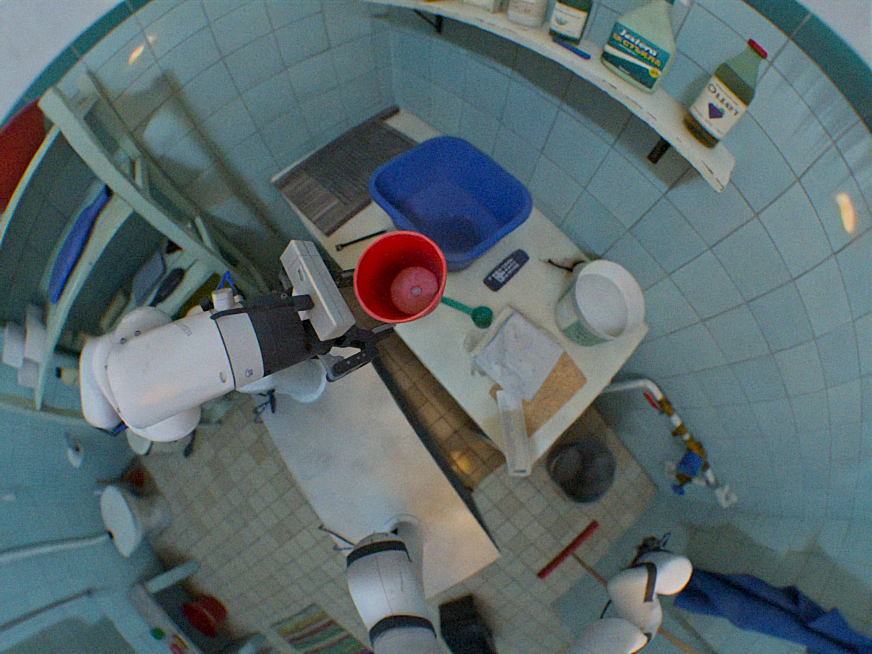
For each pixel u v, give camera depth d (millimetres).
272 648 1036
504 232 638
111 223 327
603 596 988
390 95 895
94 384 227
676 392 820
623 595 315
